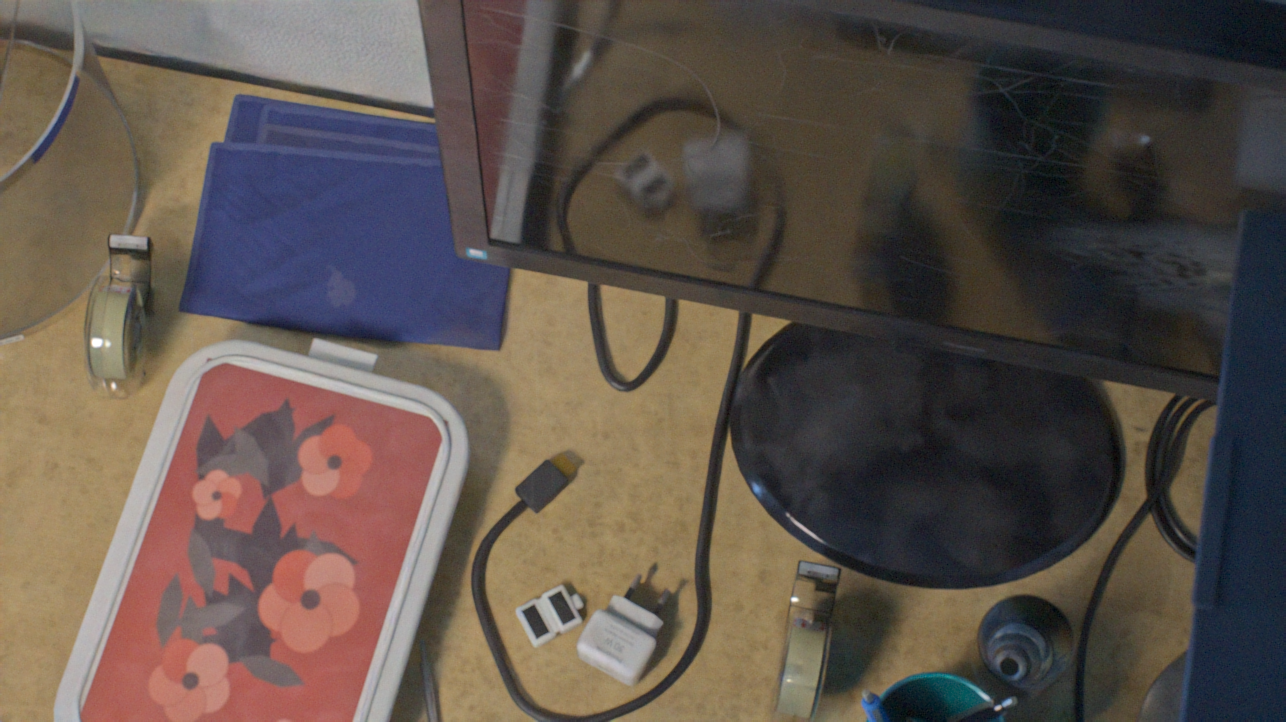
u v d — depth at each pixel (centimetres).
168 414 145.6
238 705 139.4
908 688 135.7
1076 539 146.4
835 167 114.1
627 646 142.2
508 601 146.0
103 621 141.0
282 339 151.8
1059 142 107.2
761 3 101.1
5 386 150.7
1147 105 102.5
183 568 142.2
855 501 146.7
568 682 144.3
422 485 144.0
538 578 146.5
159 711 139.3
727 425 149.8
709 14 102.9
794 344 150.4
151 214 154.7
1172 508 148.0
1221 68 98.0
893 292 126.5
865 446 147.7
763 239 123.6
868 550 145.9
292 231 153.8
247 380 146.3
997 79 103.1
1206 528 79.9
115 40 159.3
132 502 143.7
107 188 147.4
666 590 144.6
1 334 150.7
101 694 139.7
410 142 156.2
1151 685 143.1
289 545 142.7
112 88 157.8
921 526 146.2
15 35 161.8
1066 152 108.0
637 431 149.7
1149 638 145.2
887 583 146.4
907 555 145.7
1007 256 119.5
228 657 140.4
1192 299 119.0
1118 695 144.0
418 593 141.8
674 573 146.6
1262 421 81.7
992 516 146.4
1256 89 99.4
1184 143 105.0
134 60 161.6
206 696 139.6
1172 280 117.4
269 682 139.9
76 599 146.0
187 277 152.9
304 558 142.4
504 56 110.4
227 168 155.5
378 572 142.2
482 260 133.4
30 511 147.9
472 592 145.7
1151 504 147.3
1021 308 125.1
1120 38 97.5
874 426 148.1
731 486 148.5
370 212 154.3
